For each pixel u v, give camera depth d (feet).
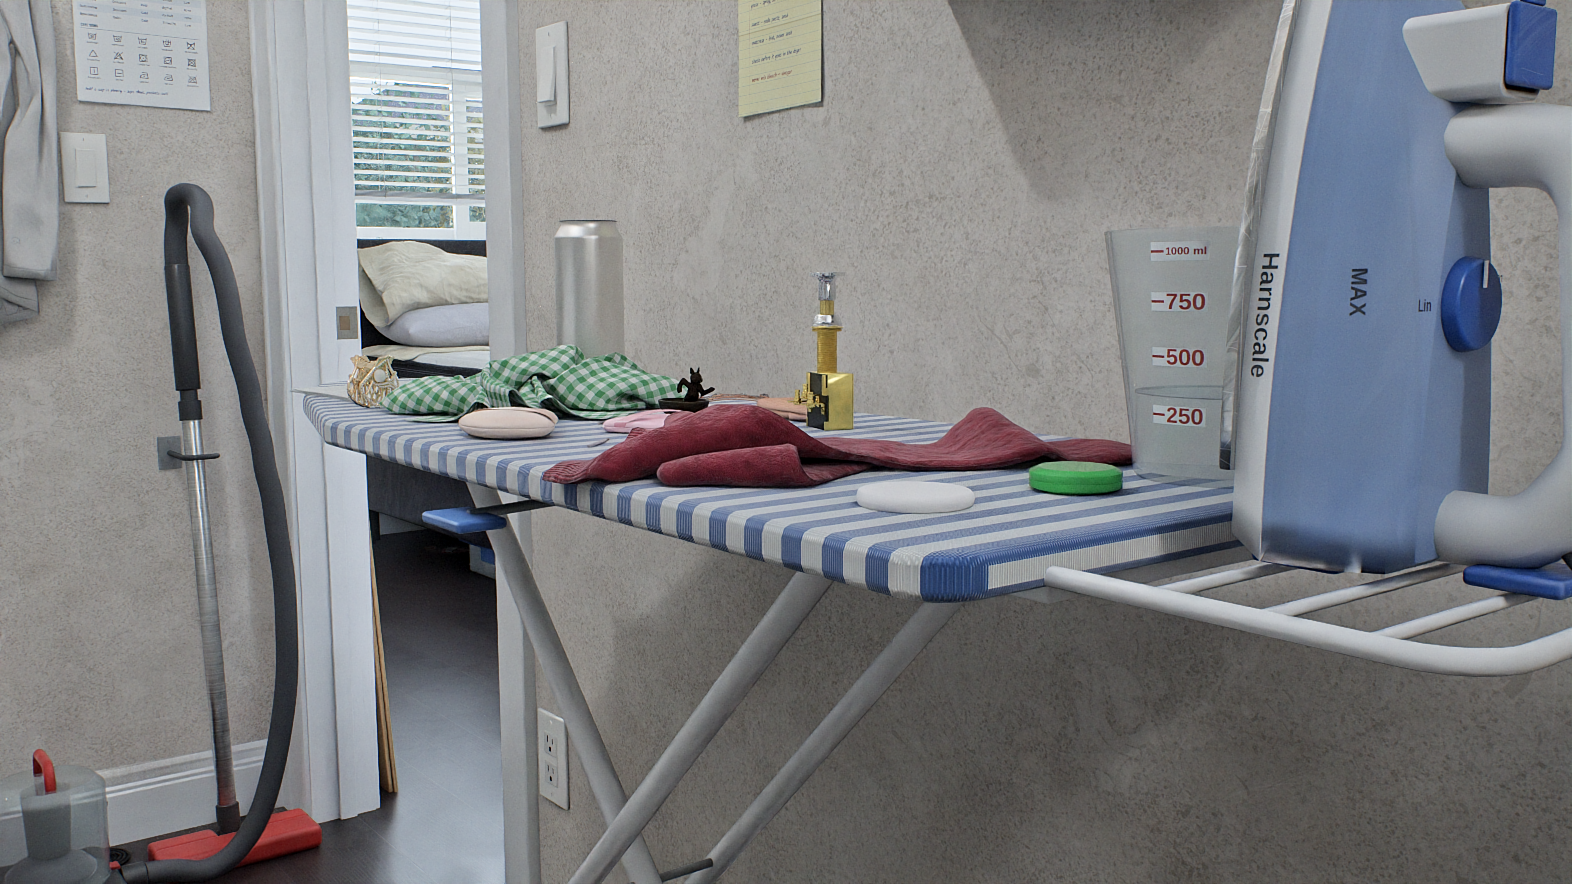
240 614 8.563
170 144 8.065
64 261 7.787
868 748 4.202
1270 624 1.712
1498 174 1.815
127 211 7.959
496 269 5.839
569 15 5.281
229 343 7.646
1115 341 3.341
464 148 18.604
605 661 5.447
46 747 7.967
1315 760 3.000
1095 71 3.326
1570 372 1.760
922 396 3.893
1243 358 1.982
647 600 5.159
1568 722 2.576
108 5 7.796
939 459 2.725
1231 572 1.990
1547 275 2.545
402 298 16.298
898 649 3.211
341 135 8.204
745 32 4.403
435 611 13.873
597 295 4.341
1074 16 3.364
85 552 7.995
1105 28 3.293
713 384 4.707
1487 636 2.684
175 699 8.376
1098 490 2.392
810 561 2.084
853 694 3.355
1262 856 3.126
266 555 8.626
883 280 3.985
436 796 8.950
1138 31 3.219
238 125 8.284
